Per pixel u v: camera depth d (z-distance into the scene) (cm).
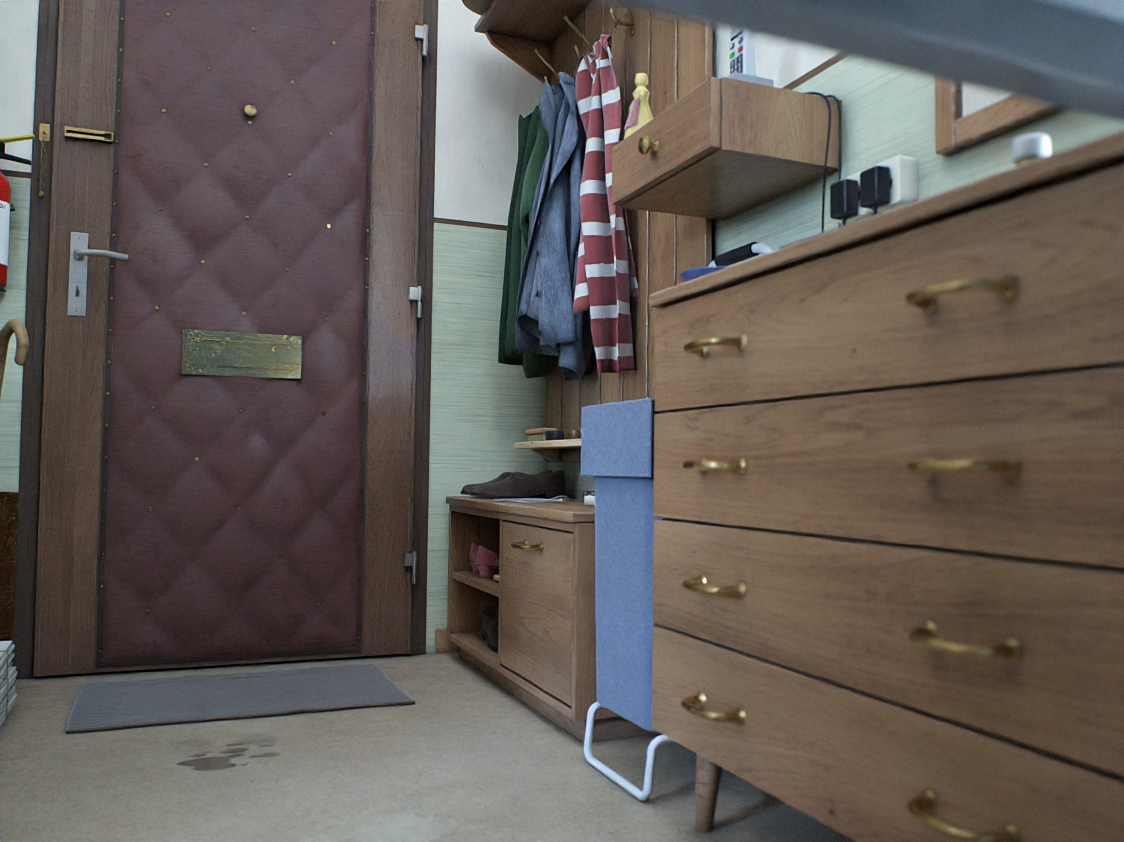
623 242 224.0
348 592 259.4
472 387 278.4
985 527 84.8
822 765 104.9
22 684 225.7
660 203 184.8
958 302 88.5
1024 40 43.2
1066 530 77.0
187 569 244.4
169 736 184.8
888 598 96.0
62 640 233.5
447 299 276.5
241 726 192.7
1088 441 75.4
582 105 236.5
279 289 255.4
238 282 251.2
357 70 266.0
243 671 243.9
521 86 287.8
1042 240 80.0
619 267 222.7
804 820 144.7
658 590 141.3
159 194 244.9
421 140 274.9
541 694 198.3
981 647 80.9
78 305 237.3
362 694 219.6
